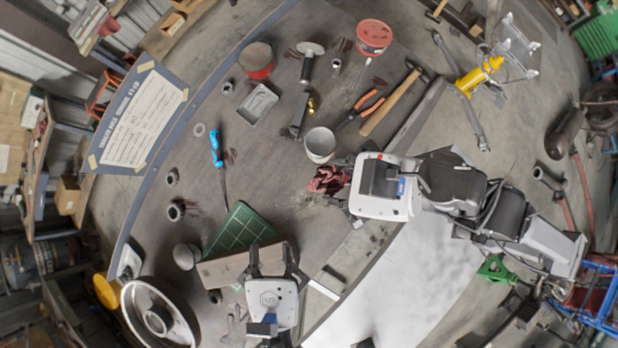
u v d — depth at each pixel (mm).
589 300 818
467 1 1564
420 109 611
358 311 588
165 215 624
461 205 192
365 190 227
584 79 1559
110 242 1464
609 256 821
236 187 628
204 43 1532
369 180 224
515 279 1079
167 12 1327
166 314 491
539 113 1517
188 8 1271
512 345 1414
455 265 593
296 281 400
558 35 1585
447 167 194
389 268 594
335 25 648
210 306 612
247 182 628
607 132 988
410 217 281
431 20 1544
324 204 626
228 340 601
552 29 1578
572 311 918
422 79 625
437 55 1528
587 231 1461
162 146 579
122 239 585
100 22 617
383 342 583
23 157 594
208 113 635
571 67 1560
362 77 640
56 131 942
